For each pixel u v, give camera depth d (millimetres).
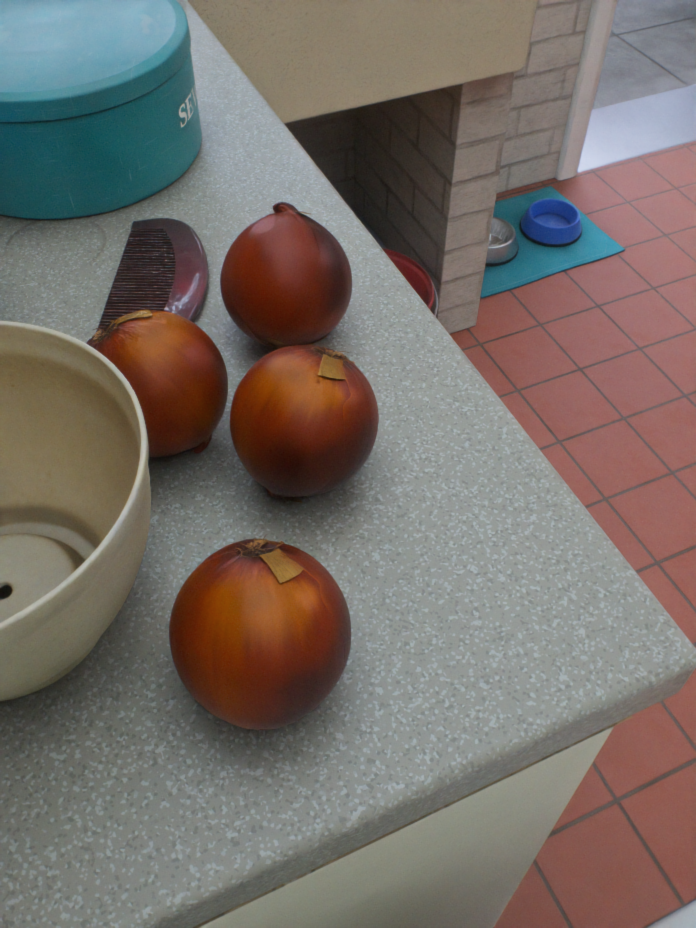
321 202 616
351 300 548
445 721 371
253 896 353
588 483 1604
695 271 2009
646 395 1751
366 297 550
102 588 315
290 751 362
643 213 2156
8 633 283
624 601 409
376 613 404
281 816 345
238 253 474
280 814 345
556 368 1799
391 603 408
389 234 1898
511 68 1386
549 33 1928
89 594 308
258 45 1180
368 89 1303
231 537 431
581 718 376
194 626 326
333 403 396
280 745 363
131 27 596
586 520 439
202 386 421
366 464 462
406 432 477
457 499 447
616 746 1286
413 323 534
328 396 396
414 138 1642
